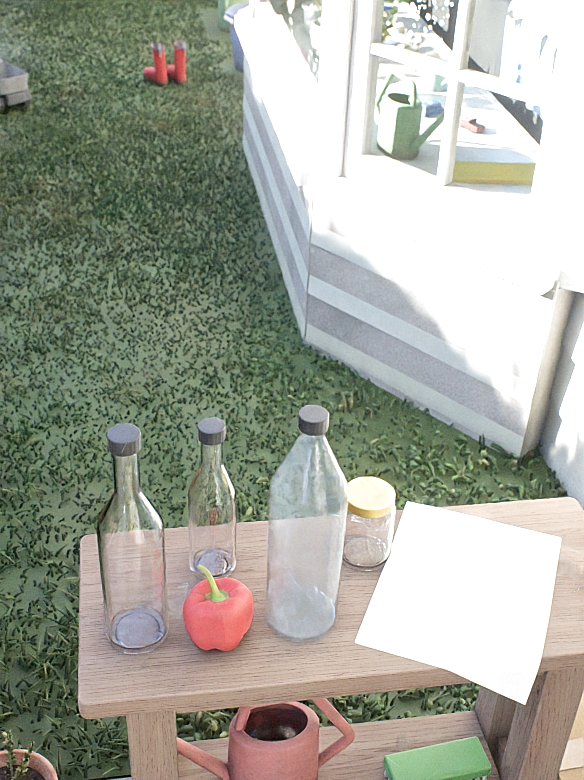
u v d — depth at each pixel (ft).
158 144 12.752
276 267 10.419
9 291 9.814
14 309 9.486
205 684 3.871
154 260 10.393
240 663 3.960
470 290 7.615
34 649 6.183
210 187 11.917
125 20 17.334
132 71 15.246
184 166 12.320
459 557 4.483
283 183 9.864
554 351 7.533
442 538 4.578
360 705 6.025
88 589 4.245
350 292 8.530
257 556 4.442
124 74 15.147
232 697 3.884
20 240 10.617
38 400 8.351
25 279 10.016
